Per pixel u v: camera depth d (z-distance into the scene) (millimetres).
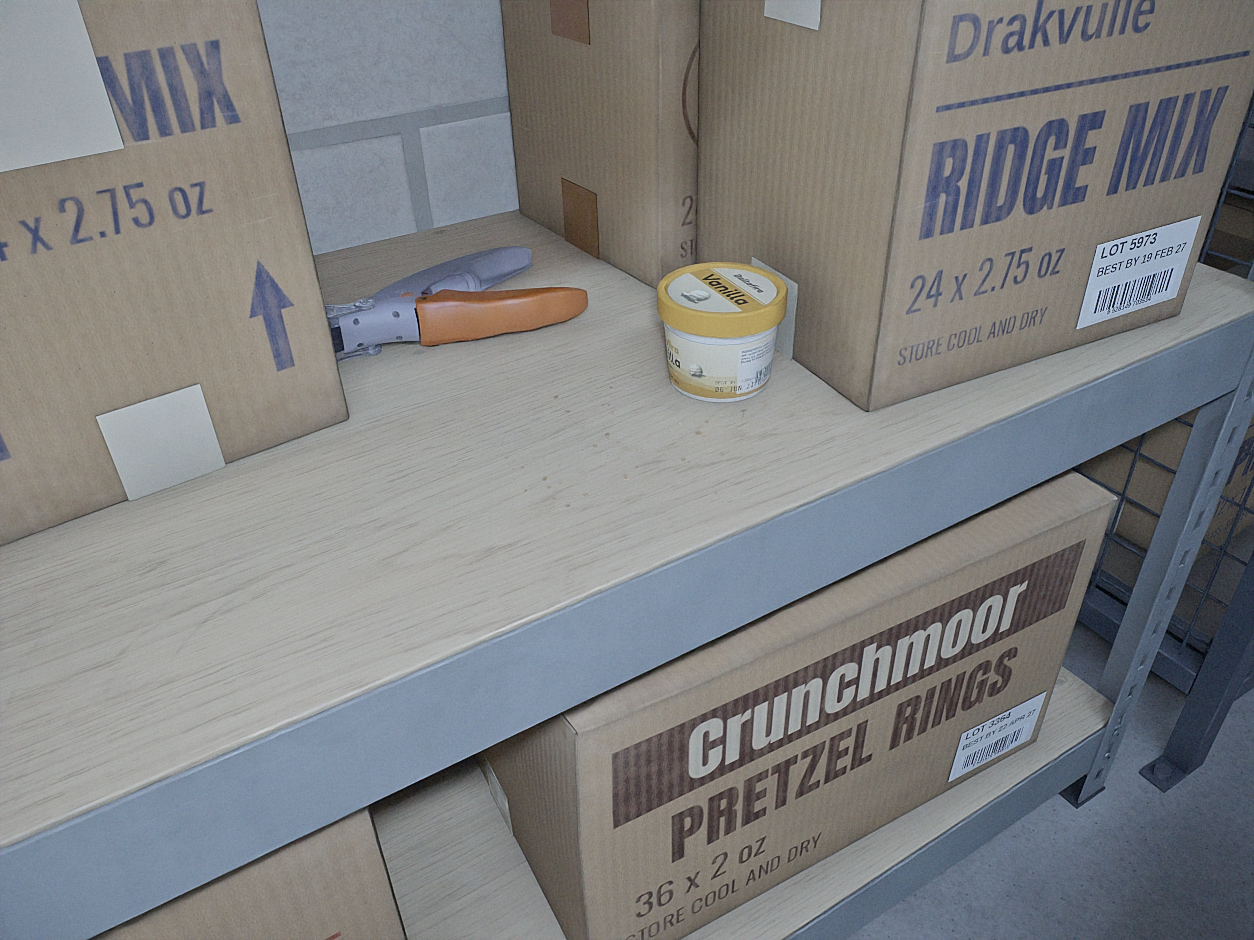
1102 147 502
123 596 420
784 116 518
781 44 504
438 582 422
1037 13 439
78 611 413
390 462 501
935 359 528
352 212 761
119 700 370
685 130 612
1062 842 885
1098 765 889
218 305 462
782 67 508
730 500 465
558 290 612
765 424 521
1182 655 913
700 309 513
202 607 413
